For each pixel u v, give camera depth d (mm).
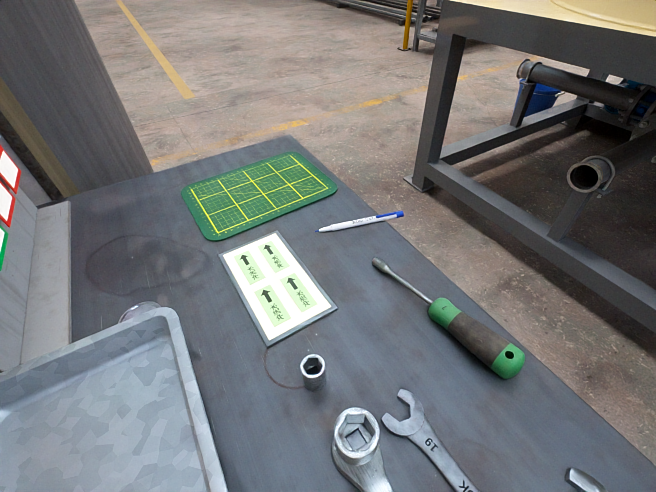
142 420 313
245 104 2925
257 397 329
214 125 2634
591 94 1618
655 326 1103
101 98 764
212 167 646
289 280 429
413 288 403
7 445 301
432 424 306
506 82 3116
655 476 273
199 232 509
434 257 1538
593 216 1711
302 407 321
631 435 993
